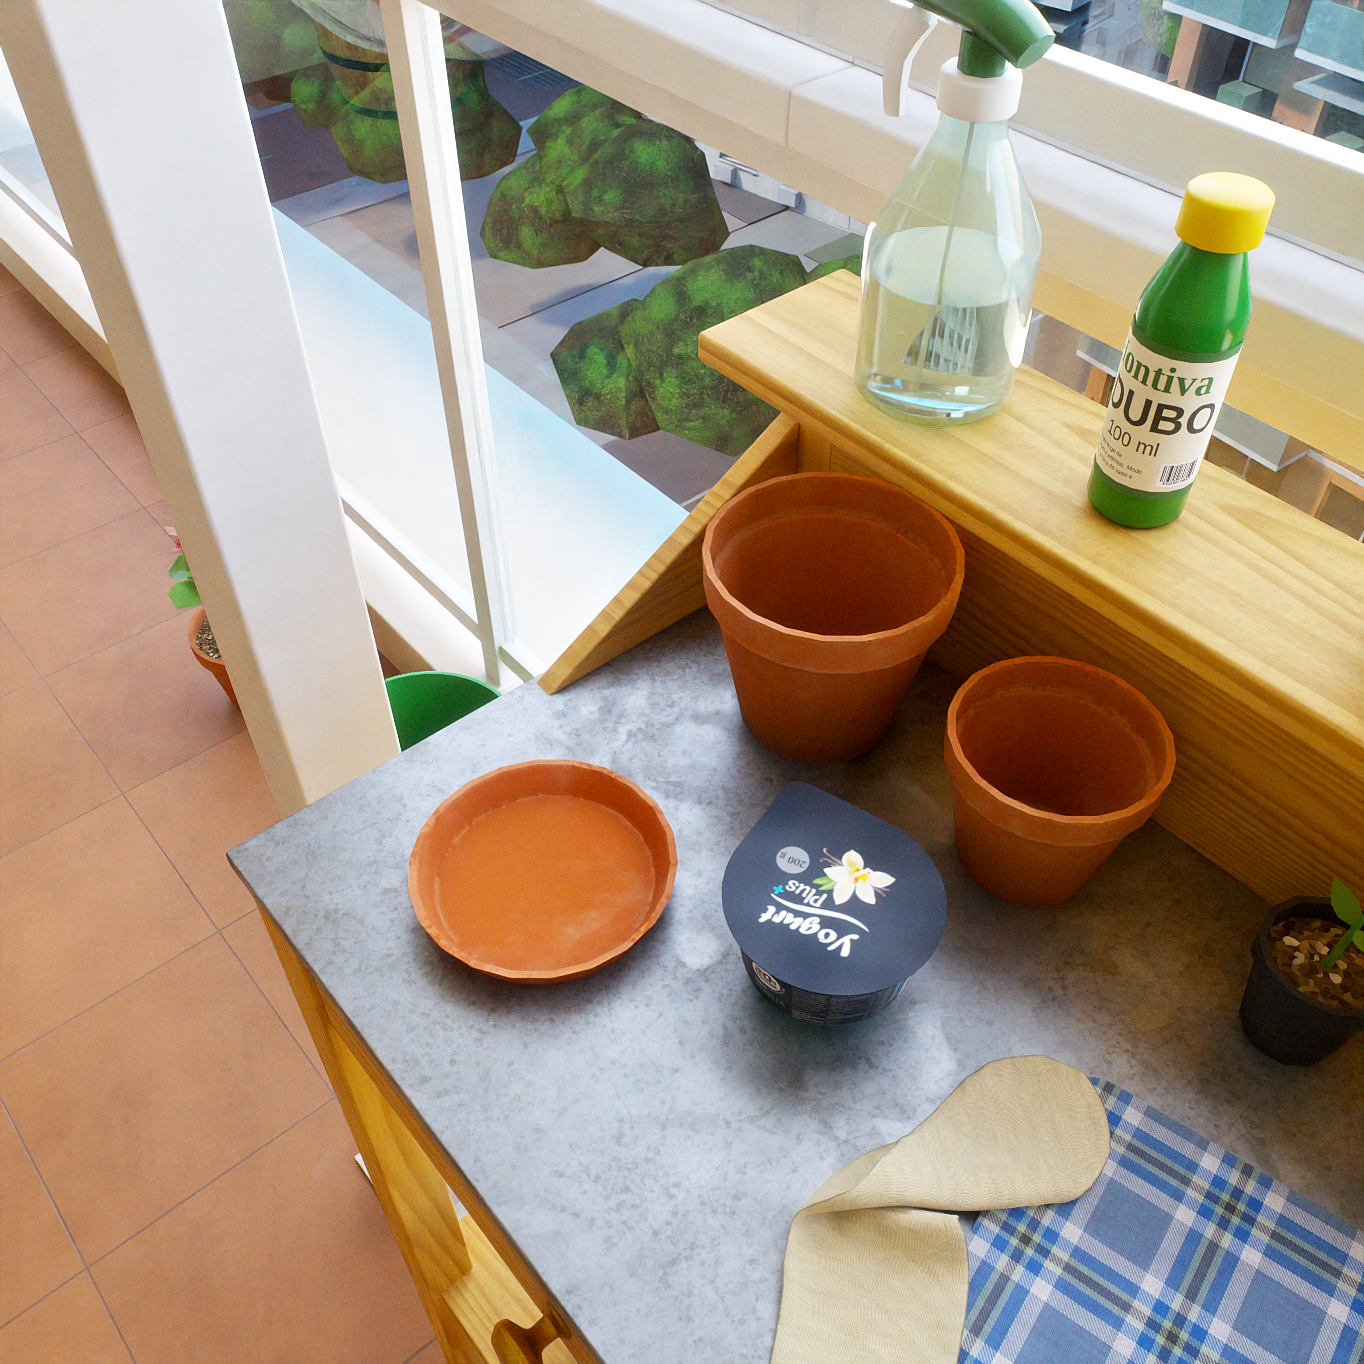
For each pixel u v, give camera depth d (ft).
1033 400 2.195
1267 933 1.931
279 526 2.470
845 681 2.199
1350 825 2.011
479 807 2.330
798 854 2.049
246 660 2.681
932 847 2.303
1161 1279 1.775
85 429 8.049
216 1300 4.449
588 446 7.924
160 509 7.492
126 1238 4.595
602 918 2.183
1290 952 1.940
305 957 2.145
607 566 7.141
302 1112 4.924
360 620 2.746
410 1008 2.078
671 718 2.520
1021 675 2.208
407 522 7.409
